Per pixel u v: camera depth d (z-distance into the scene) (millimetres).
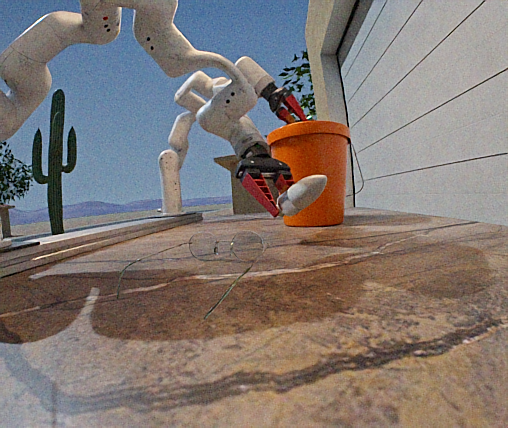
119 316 139
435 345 81
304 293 172
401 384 65
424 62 516
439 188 584
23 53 178
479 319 86
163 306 159
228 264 274
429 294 133
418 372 68
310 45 1593
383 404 58
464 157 447
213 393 75
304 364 90
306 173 523
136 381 77
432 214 630
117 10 248
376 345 94
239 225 725
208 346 109
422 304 122
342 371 81
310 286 185
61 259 322
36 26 174
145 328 125
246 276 225
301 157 518
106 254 364
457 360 65
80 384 67
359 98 1142
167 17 283
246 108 408
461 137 445
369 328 110
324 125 484
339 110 1405
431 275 165
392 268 200
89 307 148
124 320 133
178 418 60
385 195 991
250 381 82
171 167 903
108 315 138
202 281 216
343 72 1304
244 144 419
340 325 119
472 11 241
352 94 1231
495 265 146
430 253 227
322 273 214
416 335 93
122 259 322
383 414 53
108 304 157
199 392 75
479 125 367
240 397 73
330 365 87
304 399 69
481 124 359
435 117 544
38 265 267
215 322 135
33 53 194
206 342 113
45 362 73
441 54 425
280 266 251
